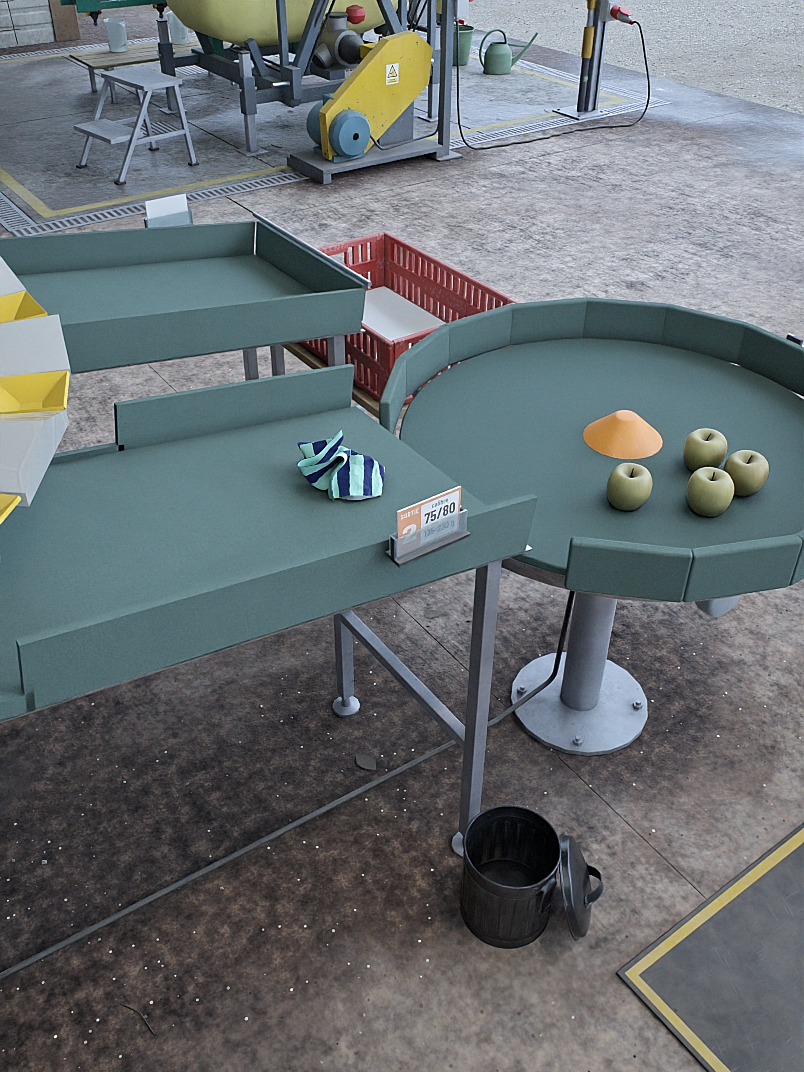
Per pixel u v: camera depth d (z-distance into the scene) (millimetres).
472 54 7912
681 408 1971
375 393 2398
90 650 1137
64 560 1356
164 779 2140
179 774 2151
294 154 5502
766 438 1881
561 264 4455
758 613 2578
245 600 1242
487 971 1796
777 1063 1662
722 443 1745
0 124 6233
